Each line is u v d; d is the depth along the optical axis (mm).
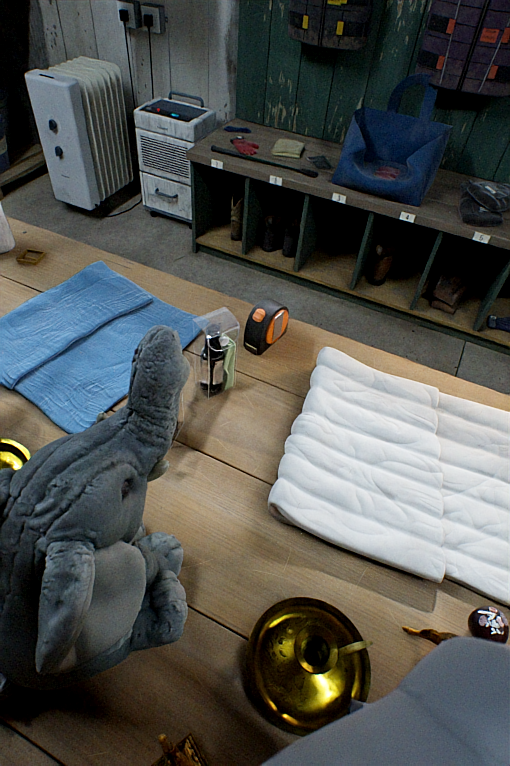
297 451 563
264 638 456
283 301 2080
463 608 485
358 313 2051
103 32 2207
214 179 2177
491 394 681
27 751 394
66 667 317
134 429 352
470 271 2045
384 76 1806
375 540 503
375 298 1998
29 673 368
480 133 1786
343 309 2064
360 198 1736
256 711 419
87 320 726
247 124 2138
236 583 491
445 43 1568
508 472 581
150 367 332
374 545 500
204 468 578
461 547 516
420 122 1769
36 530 313
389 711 110
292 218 2376
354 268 2132
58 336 698
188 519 534
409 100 1820
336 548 520
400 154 1870
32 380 649
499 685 97
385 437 594
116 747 398
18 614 351
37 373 660
